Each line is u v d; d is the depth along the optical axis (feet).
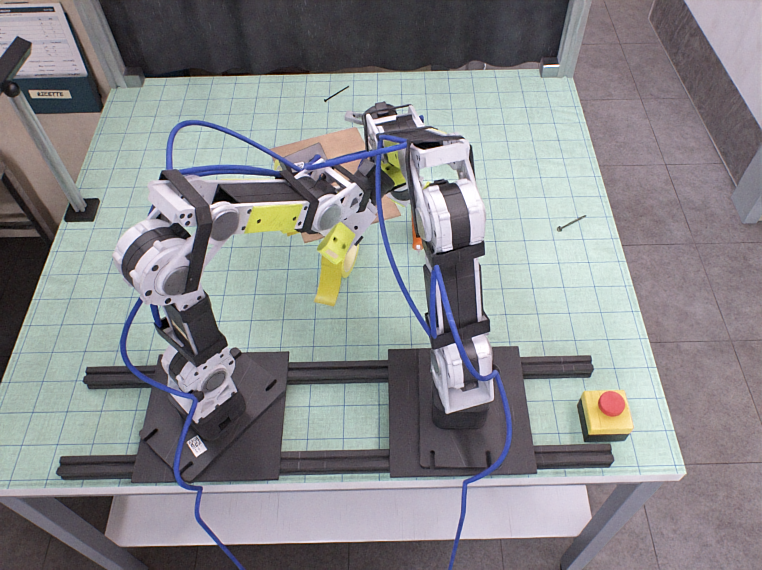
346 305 4.048
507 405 3.035
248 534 4.949
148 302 2.511
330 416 3.613
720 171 8.222
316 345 3.882
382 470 3.389
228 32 5.222
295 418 3.609
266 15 5.062
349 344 3.883
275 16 5.090
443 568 5.504
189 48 5.336
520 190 4.605
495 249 4.294
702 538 5.616
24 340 3.929
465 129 4.989
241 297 4.094
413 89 5.282
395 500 5.086
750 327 6.862
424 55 5.366
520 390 3.559
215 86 5.340
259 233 4.402
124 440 3.545
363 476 3.411
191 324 2.723
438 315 2.949
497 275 4.169
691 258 7.412
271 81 5.368
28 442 3.545
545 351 3.837
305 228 2.929
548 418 3.589
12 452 3.512
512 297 4.067
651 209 7.858
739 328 6.856
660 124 8.756
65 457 3.388
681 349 6.717
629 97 9.095
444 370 3.059
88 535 4.432
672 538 5.620
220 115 5.125
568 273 4.171
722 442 6.122
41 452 3.510
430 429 3.398
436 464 3.287
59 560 5.578
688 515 5.732
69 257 4.303
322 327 3.956
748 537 5.614
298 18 5.079
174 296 2.570
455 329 2.648
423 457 3.310
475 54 5.446
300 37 5.217
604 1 10.520
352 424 3.583
